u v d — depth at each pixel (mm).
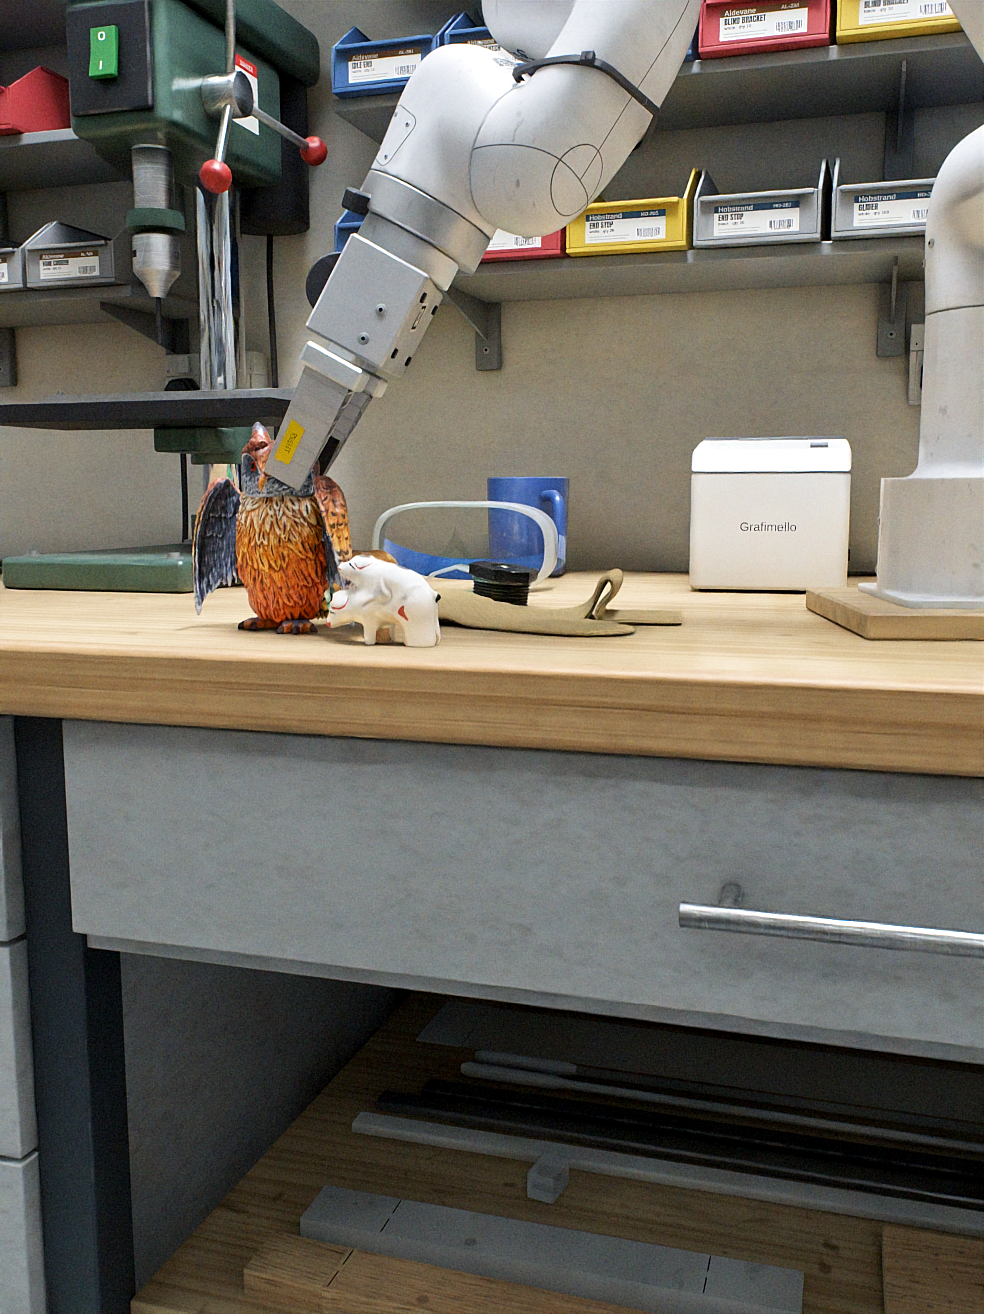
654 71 624
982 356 693
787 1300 750
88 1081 730
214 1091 953
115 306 1255
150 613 823
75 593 986
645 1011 620
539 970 616
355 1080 1069
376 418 1319
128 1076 839
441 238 646
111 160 1240
